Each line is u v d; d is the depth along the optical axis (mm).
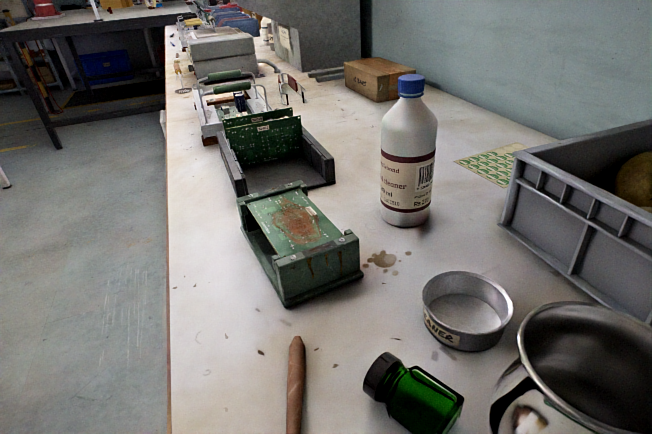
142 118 3693
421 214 546
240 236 567
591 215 393
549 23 729
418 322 412
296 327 418
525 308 418
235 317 436
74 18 3197
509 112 876
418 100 478
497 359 369
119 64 4995
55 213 2282
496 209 580
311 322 422
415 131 474
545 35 743
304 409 341
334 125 922
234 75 933
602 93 666
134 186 2506
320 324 419
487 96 930
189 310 450
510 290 442
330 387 356
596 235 399
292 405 329
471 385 349
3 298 1689
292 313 435
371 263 497
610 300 400
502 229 538
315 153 688
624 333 235
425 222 565
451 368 364
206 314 443
